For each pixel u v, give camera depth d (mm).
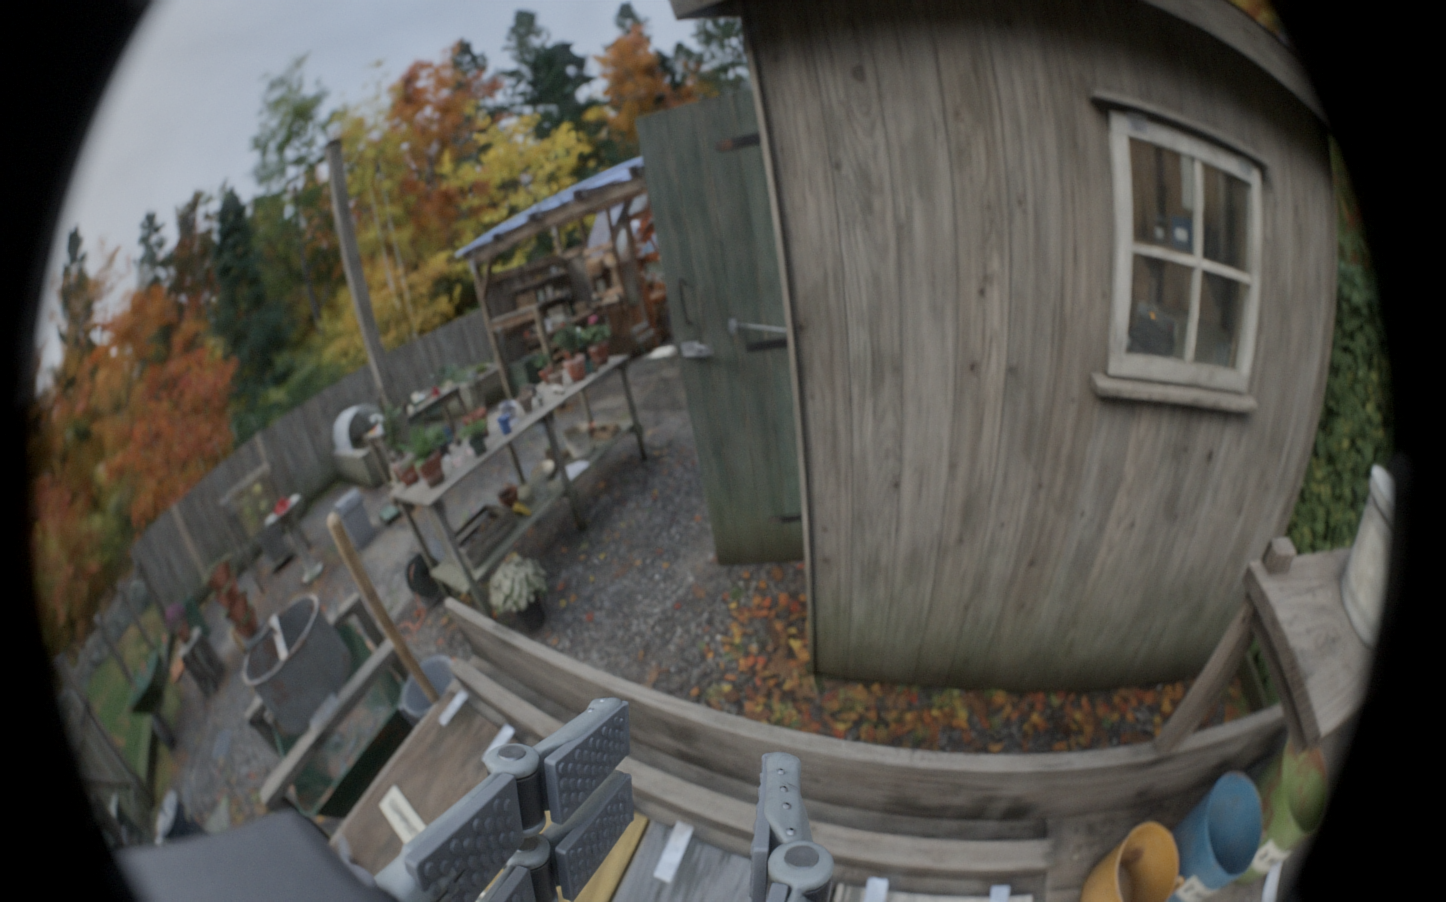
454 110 17123
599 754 107
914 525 1080
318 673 830
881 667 1375
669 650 1798
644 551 2451
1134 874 165
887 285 847
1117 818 244
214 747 1032
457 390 4195
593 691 538
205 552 2885
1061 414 769
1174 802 194
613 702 126
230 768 975
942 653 1232
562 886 80
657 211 1459
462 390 6073
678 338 1675
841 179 782
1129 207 476
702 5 587
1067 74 434
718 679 1625
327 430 5257
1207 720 573
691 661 1723
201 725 1135
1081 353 689
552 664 559
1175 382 561
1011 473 891
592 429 3270
